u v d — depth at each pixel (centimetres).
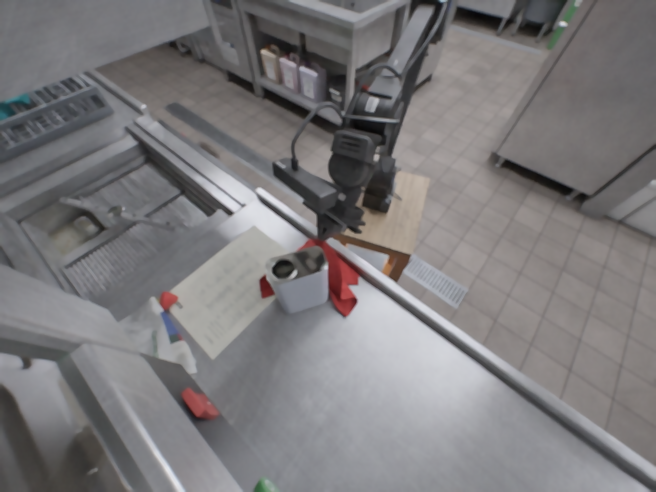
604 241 177.3
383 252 85.8
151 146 93.1
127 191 95.3
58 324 12.7
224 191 80.7
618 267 166.8
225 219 79.8
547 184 205.4
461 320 148.5
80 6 33.5
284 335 58.3
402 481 45.3
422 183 96.8
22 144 88.8
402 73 43.6
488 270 165.3
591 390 130.2
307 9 166.2
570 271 165.2
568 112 161.8
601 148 162.8
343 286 63.2
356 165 37.6
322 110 222.9
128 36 38.5
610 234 180.3
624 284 160.6
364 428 49.3
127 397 12.4
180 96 270.1
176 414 14.8
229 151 224.0
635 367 135.9
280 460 46.8
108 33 36.7
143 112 101.3
